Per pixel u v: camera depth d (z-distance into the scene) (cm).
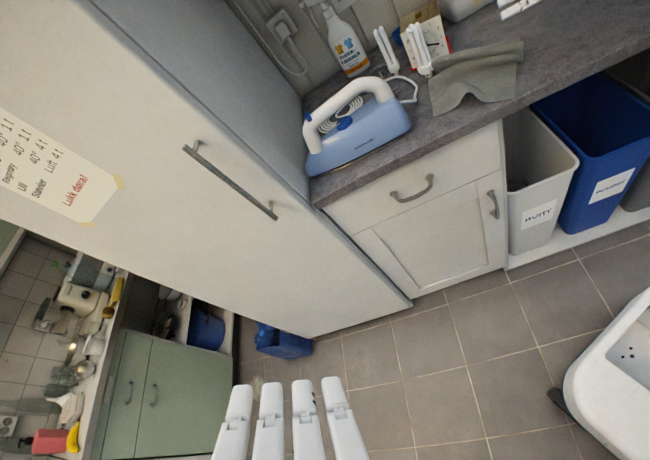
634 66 73.4
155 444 114.8
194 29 46.4
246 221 64.1
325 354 150.8
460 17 61.0
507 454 88.1
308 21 73.2
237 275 84.7
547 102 85.6
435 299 128.5
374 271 92.9
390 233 80.3
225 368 168.5
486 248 93.0
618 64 73.2
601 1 40.6
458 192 67.3
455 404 105.4
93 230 59.3
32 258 134.5
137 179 49.2
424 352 121.6
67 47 28.8
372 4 70.4
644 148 61.8
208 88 44.1
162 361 134.4
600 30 38.7
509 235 99.6
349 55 73.0
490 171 61.5
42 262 138.6
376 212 71.8
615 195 80.0
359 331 145.0
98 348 110.0
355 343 143.3
